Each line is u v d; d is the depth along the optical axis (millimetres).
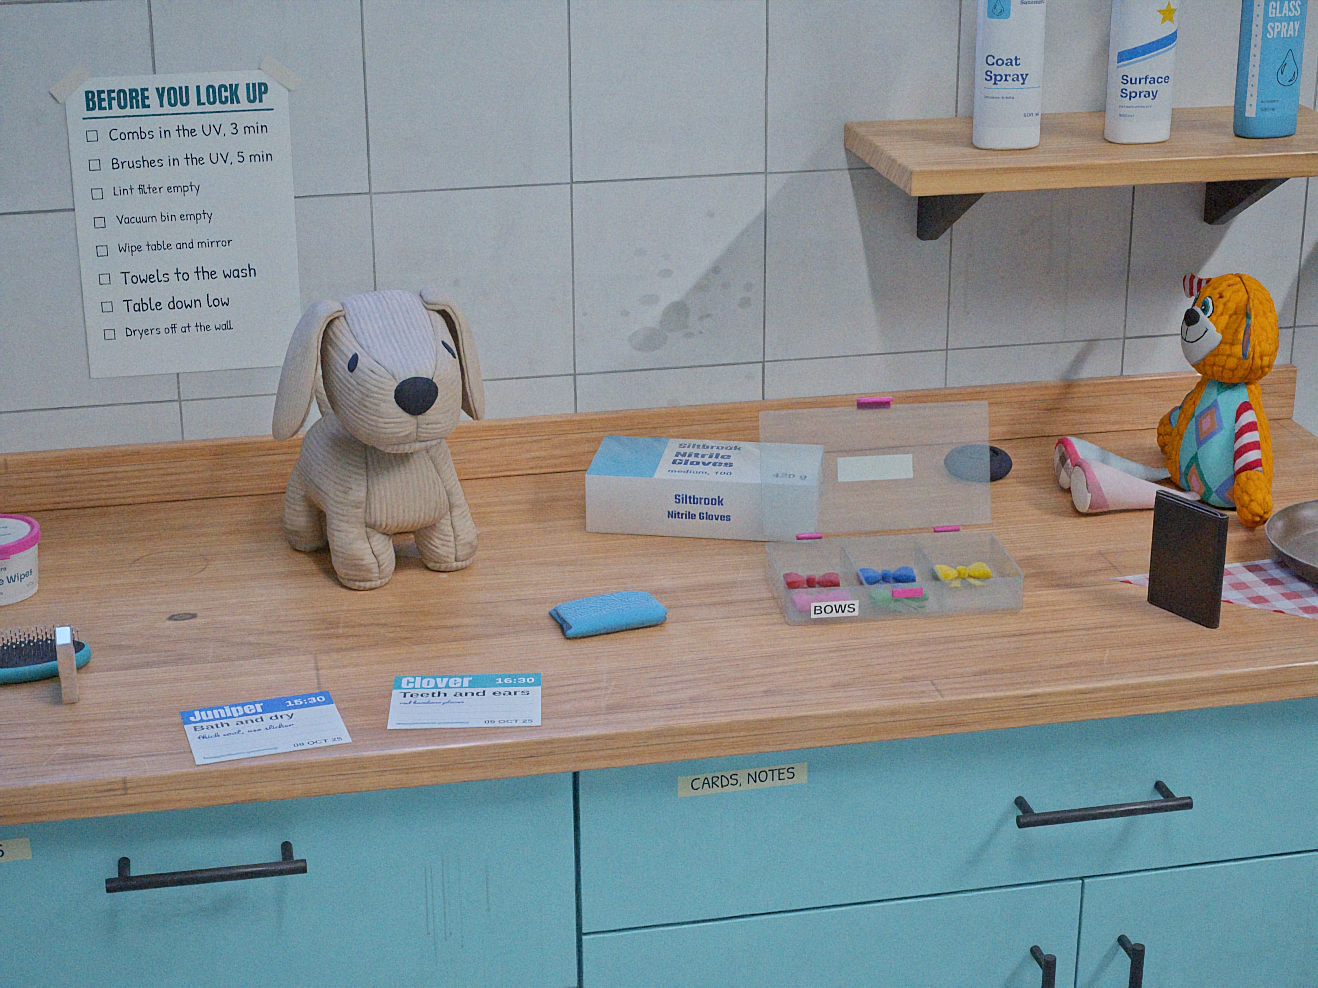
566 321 2345
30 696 1888
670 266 2347
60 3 2138
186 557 2170
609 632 1999
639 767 1881
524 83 2252
